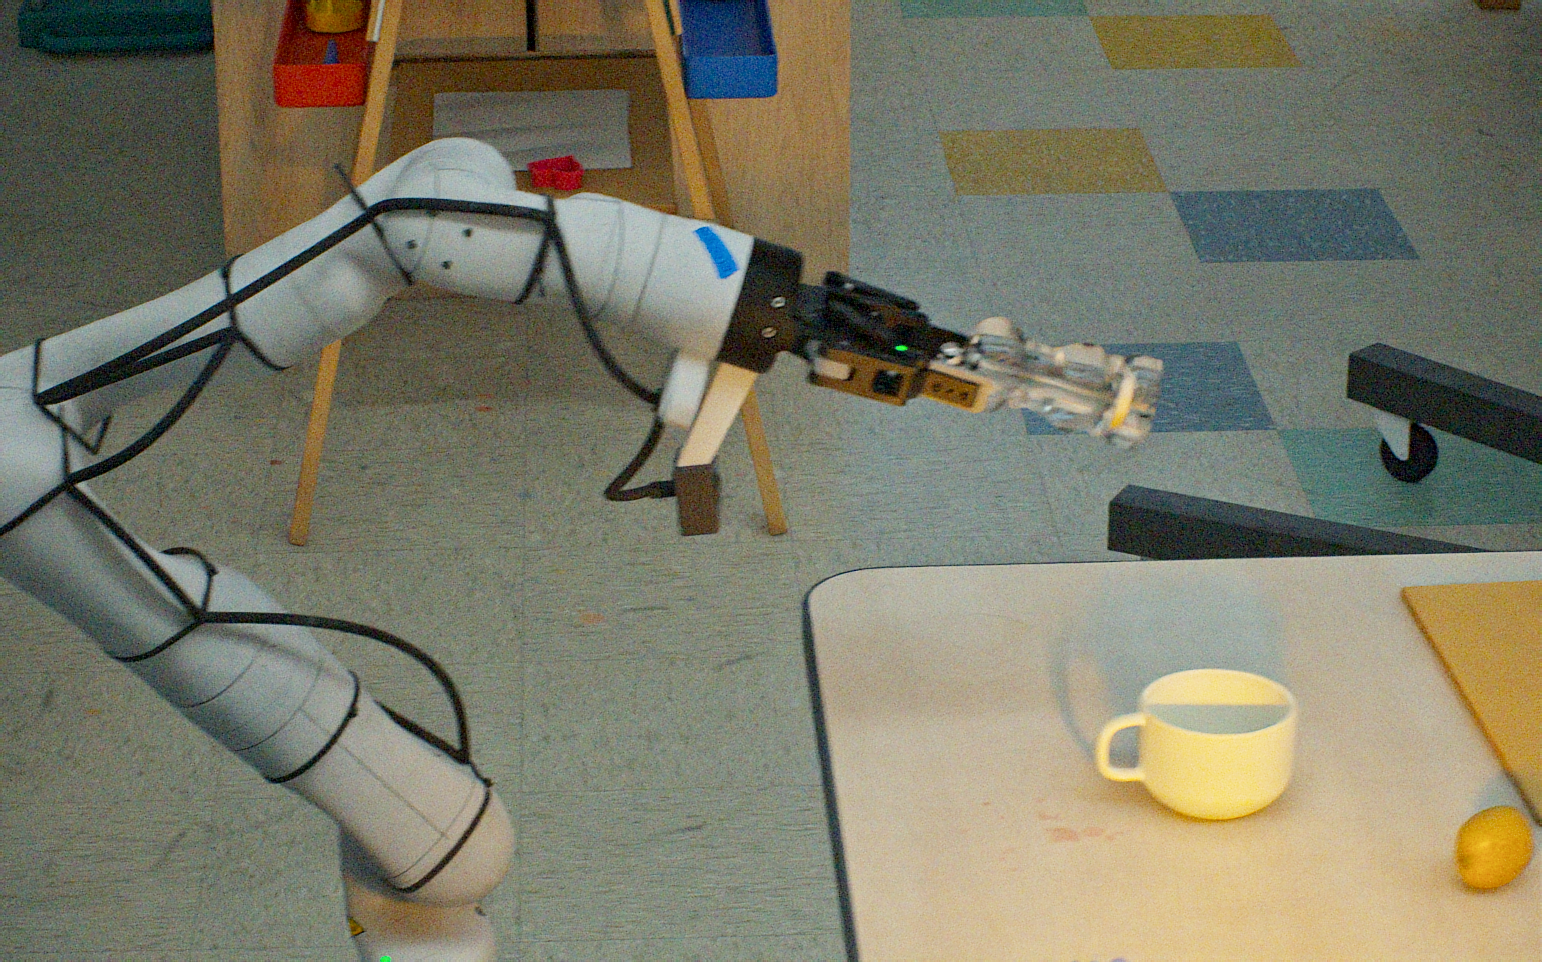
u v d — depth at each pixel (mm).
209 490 4657
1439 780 2431
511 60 4979
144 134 5931
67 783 3957
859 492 4653
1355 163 5800
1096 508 4609
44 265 5389
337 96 4330
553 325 5168
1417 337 5131
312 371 5016
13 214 5590
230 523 4567
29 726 4076
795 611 4344
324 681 2473
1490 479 4689
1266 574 2719
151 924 3690
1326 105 6065
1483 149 5865
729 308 2257
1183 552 4229
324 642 4268
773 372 5012
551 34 5130
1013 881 2313
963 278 5335
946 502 4625
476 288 2254
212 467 4722
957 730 2497
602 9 5121
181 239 5486
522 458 4749
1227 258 5412
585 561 4468
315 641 2487
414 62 4972
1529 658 2572
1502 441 4523
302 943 3659
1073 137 5910
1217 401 4921
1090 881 2313
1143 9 6554
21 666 4210
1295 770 2444
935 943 2245
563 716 4102
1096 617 2654
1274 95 6110
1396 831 2369
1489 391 4548
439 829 2546
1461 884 2307
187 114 6022
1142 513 4234
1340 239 5486
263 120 5152
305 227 2280
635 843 3844
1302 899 2291
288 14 4524
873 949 2239
